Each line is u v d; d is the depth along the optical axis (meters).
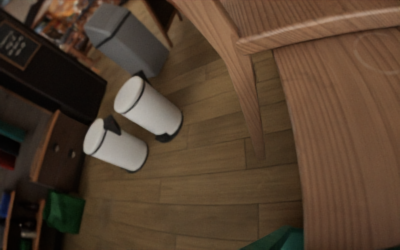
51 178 1.587
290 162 0.797
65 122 1.836
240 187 0.895
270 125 0.928
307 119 0.143
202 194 1.001
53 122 1.689
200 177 1.052
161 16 1.625
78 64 2.131
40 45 1.639
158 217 1.104
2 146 1.134
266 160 0.872
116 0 5.600
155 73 1.724
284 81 0.169
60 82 1.889
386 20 0.103
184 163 1.158
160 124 1.194
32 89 1.590
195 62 1.513
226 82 1.223
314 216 0.112
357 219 0.092
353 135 0.114
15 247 1.244
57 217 1.426
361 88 0.120
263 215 0.774
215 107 1.193
